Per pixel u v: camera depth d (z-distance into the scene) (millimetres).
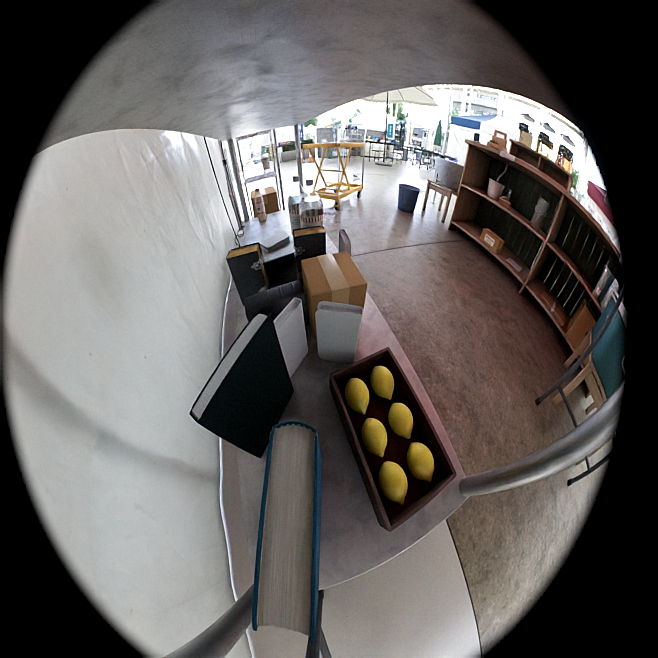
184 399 442
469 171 1110
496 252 1104
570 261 450
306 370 476
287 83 228
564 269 576
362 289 449
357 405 360
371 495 270
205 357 636
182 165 587
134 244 311
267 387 310
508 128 2144
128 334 272
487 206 1288
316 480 137
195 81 119
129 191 274
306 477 143
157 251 410
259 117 494
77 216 125
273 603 78
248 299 478
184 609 123
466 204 1365
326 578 207
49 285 79
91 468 112
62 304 108
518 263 1022
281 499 132
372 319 563
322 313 374
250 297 483
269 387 317
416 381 426
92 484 103
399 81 190
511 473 142
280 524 120
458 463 291
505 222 1130
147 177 345
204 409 183
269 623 65
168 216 479
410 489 280
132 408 242
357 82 232
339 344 428
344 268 484
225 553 341
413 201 1700
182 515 280
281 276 740
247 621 101
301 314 403
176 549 207
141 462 227
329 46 112
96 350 178
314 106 454
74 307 134
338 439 368
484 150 865
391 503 272
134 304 302
